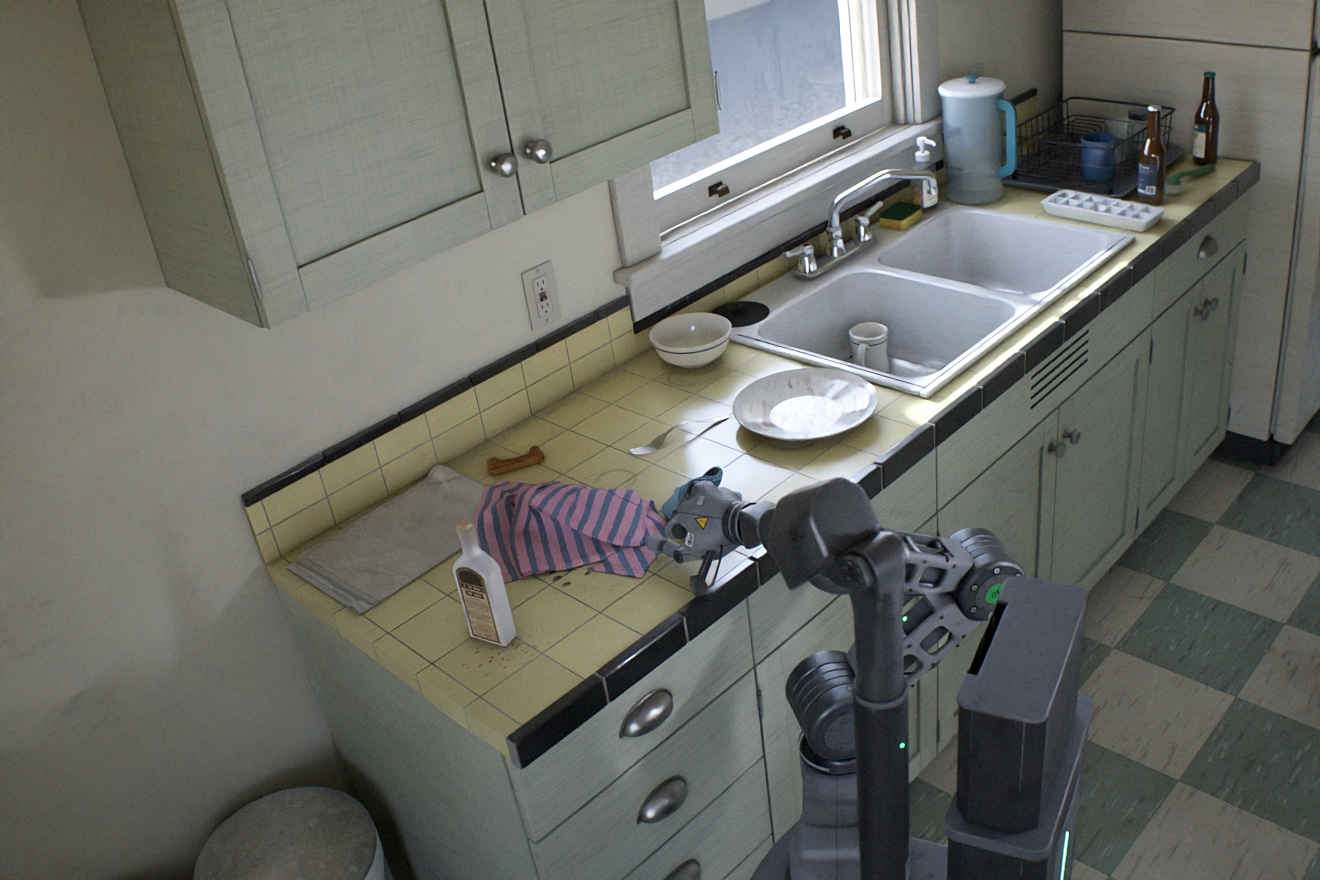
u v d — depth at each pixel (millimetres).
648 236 2252
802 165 2629
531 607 1662
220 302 1500
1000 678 1135
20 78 1419
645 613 1613
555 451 2041
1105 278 2324
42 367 1540
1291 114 2707
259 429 1803
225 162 1319
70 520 1623
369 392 1929
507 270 2061
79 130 1490
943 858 1513
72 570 1643
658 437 2008
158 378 1664
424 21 1459
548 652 1570
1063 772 1224
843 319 2524
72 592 1651
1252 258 2945
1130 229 2519
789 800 1974
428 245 1547
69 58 1455
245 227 1359
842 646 1969
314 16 1354
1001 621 1208
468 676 1549
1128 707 2504
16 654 1612
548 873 1571
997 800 1152
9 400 1519
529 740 1437
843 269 2522
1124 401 2577
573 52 1637
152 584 1740
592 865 1635
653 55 1743
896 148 2694
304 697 1995
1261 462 3176
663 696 1624
